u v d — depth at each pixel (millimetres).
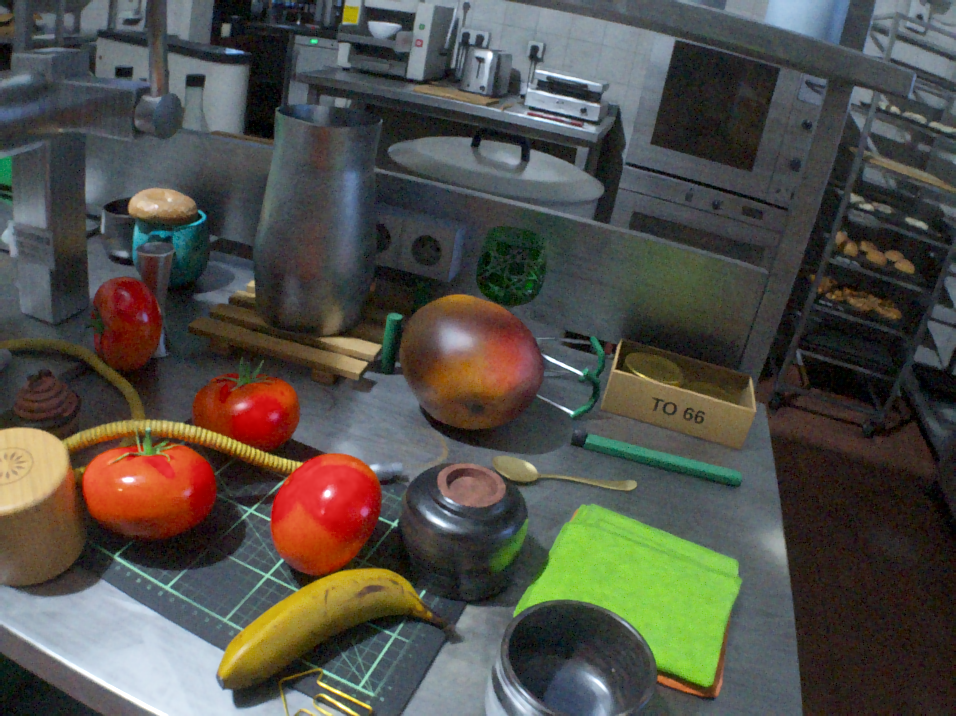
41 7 3538
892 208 2675
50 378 532
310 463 478
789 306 3213
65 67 594
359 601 441
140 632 415
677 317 853
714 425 750
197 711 376
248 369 579
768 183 2438
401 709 406
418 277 920
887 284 2985
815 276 2542
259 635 392
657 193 2573
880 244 2976
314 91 2763
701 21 527
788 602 550
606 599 500
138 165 961
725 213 2535
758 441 778
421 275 872
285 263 710
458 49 3124
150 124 579
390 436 664
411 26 2961
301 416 665
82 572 444
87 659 385
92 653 390
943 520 2304
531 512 603
